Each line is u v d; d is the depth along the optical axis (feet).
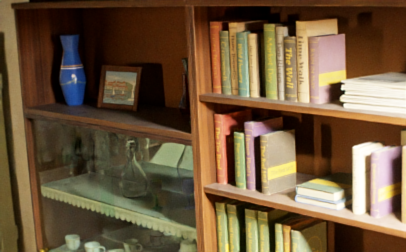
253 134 7.811
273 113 8.653
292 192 7.802
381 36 7.486
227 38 7.783
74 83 10.245
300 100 7.265
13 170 13.115
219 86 7.993
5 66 12.689
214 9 7.968
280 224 7.707
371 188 6.861
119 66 9.817
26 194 12.952
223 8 8.049
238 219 8.204
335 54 7.203
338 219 6.991
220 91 7.999
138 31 10.015
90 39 10.769
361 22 7.617
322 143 8.245
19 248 13.474
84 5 8.966
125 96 9.767
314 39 7.032
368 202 7.073
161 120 8.984
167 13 9.566
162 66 9.811
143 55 10.032
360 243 8.131
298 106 7.077
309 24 7.097
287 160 7.873
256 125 7.824
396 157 6.937
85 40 10.855
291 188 7.947
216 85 8.015
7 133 13.032
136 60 10.149
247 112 8.305
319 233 7.780
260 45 7.602
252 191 7.903
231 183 8.239
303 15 8.104
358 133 7.894
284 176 7.874
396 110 6.560
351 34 7.727
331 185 7.417
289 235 7.665
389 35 7.420
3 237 12.984
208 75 8.032
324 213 7.094
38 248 10.814
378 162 6.764
